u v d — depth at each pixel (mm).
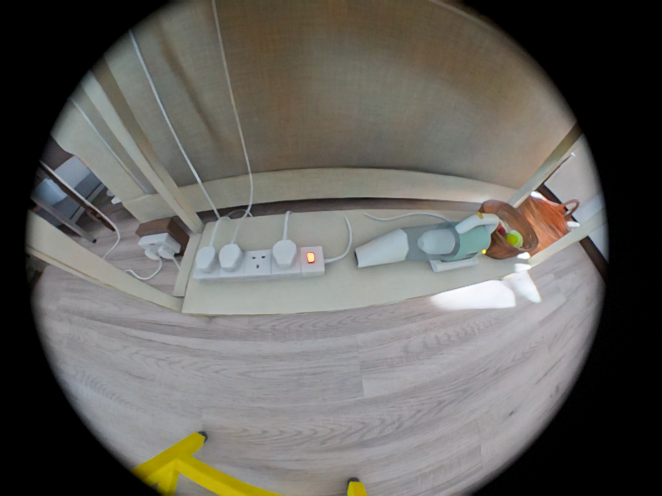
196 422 282
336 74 229
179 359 376
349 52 192
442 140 349
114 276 167
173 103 218
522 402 249
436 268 359
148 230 436
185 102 225
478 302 474
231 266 321
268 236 429
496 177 444
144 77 153
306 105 284
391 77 229
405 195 543
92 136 198
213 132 302
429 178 475
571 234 226
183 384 337
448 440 247
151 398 293
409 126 325
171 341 403
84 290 450
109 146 232
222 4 99
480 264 383
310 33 162
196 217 419
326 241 421
